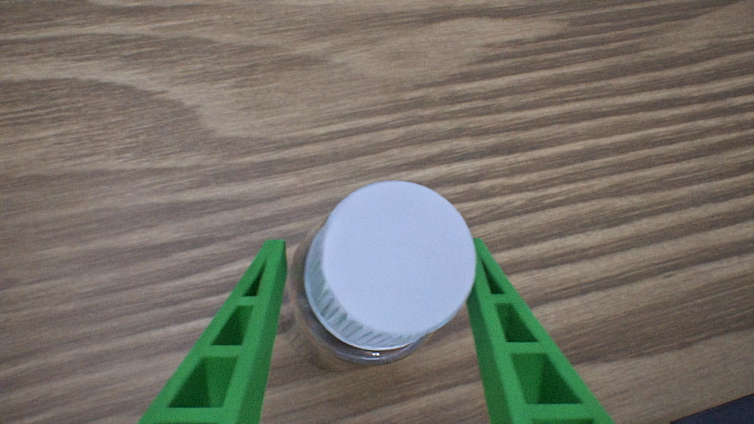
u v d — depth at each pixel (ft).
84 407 0.565
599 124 0.741
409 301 0.367
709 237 0.728
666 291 0.700
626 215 0.716
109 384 0.573
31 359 0.567
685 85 0.779
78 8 0.662
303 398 0.601
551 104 0.737
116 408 0.569
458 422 0.621
